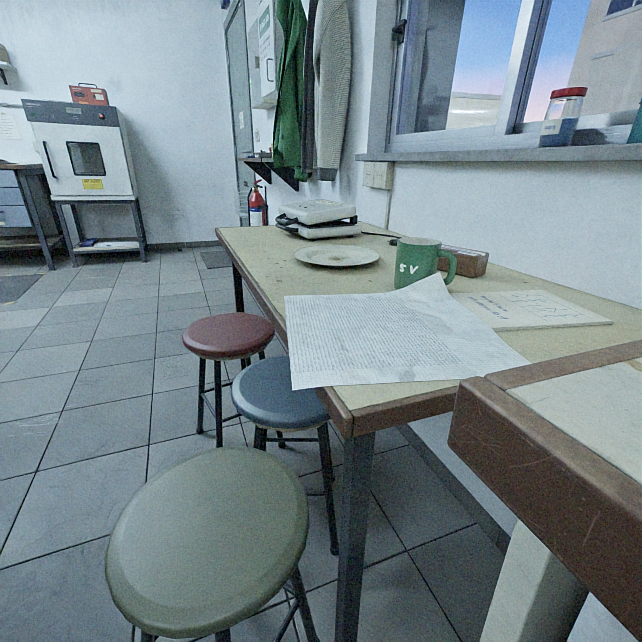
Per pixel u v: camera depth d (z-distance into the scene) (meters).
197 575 0.488
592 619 0.140
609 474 0.099
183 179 4.017
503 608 0.197
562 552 0.109
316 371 0.423
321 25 1.312
